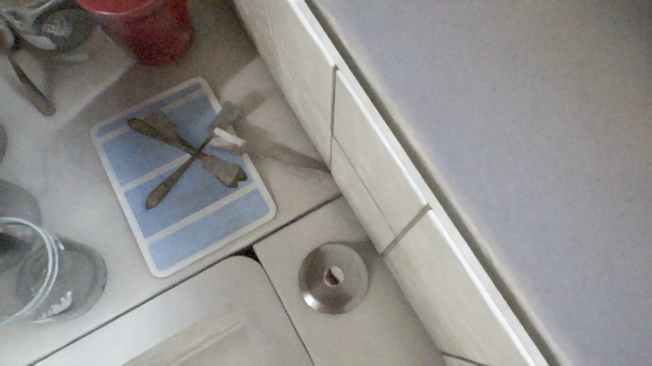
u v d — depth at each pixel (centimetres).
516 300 22.5
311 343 40.0
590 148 24.5
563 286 22.2
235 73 48.6
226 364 58.8
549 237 23.0
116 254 42.4
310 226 43.4
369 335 40.3
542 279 22.3
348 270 41.3
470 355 30.5
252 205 43.7
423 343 40.1
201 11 51.1
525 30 26.9
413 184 24.0
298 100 41.2
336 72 26.3
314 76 31.0
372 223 37.9
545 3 27.5
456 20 27.1
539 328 21.9
